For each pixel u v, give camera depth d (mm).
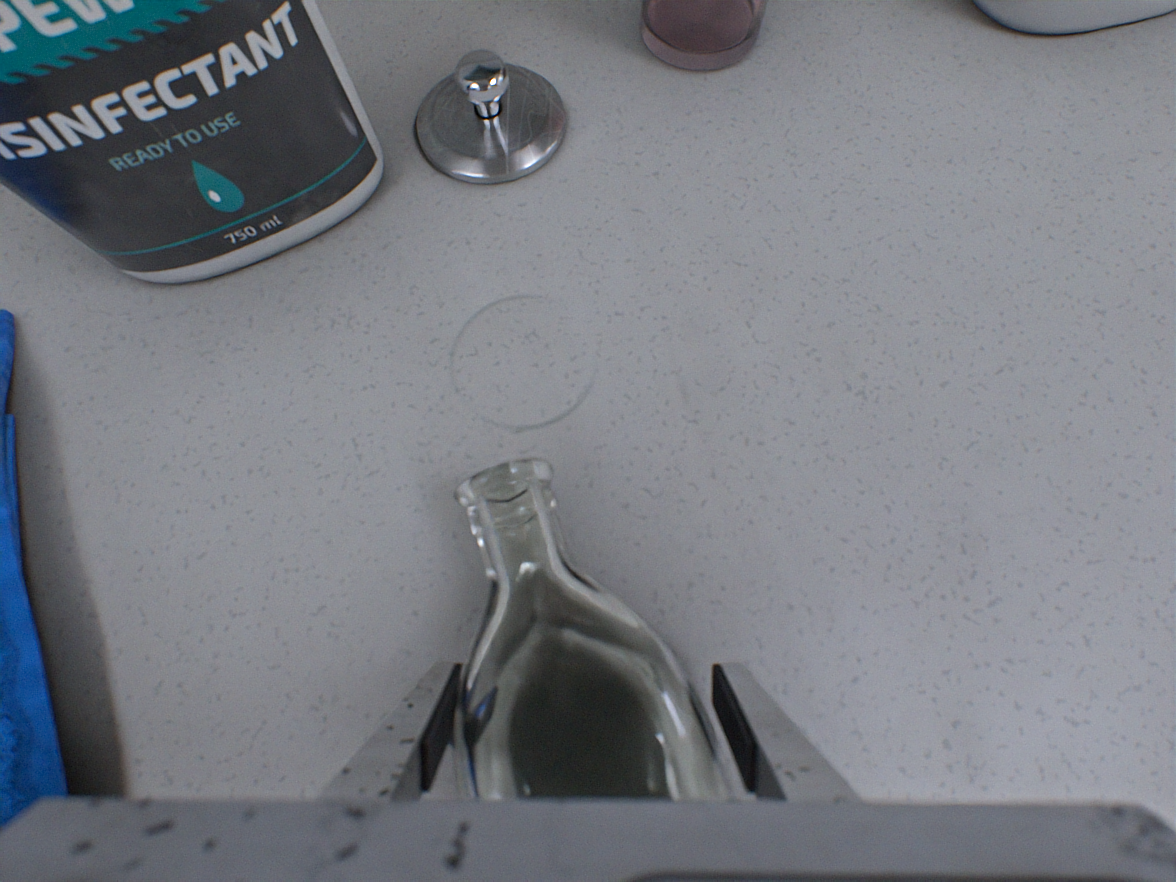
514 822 61
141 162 155
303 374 192
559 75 233
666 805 64
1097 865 56
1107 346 188
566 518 174
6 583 158
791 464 178
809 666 159
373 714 158
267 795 152
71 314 202
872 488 175
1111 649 158
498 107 214
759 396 185
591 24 242
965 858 57
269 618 167
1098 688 155
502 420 185
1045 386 184
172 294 204
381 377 191
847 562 168
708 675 159
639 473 178
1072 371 186
